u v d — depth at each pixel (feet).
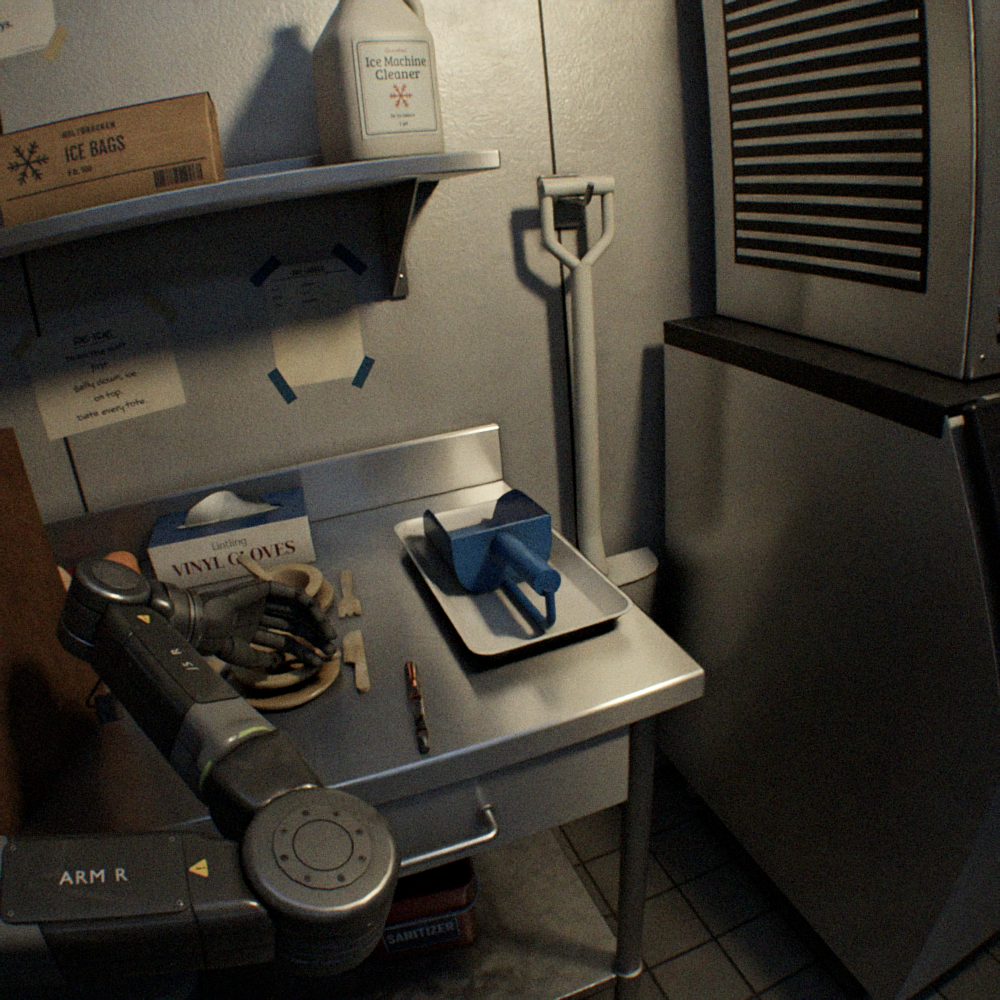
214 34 2.910
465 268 3.772
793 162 3.127
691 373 3.920
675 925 4.358
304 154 3.280
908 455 2.567
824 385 2.936
